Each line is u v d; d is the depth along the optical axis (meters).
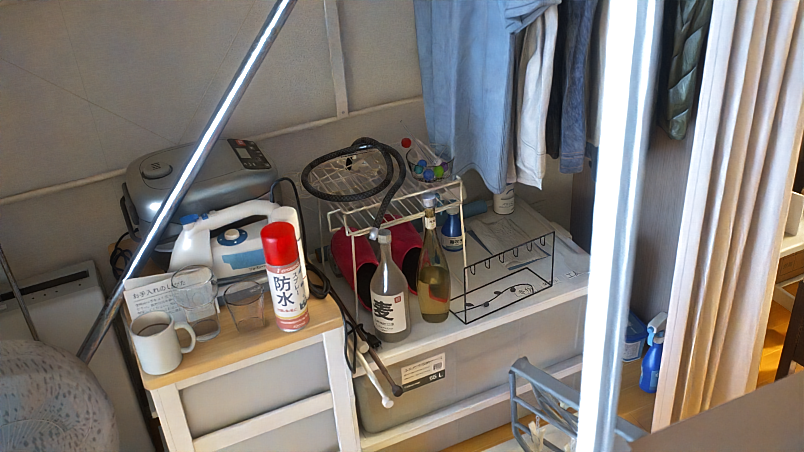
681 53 1.720
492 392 2.017
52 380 1.452
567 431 1.425
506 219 2.208
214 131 1.511
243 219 1.714
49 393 1.455
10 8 1.618
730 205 1.663
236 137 1.954
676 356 1.809
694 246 1.656
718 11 1.409
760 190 1.706
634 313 2.353
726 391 1.998
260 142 1.986
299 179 1.880
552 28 1.515
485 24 1.584
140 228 1.702
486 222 2.225
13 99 1.702
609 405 0.897
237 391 1.595
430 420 1.952
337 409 1.707
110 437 1.569
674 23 1.684
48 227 1.866
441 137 1.881
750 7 1.416
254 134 1.970
